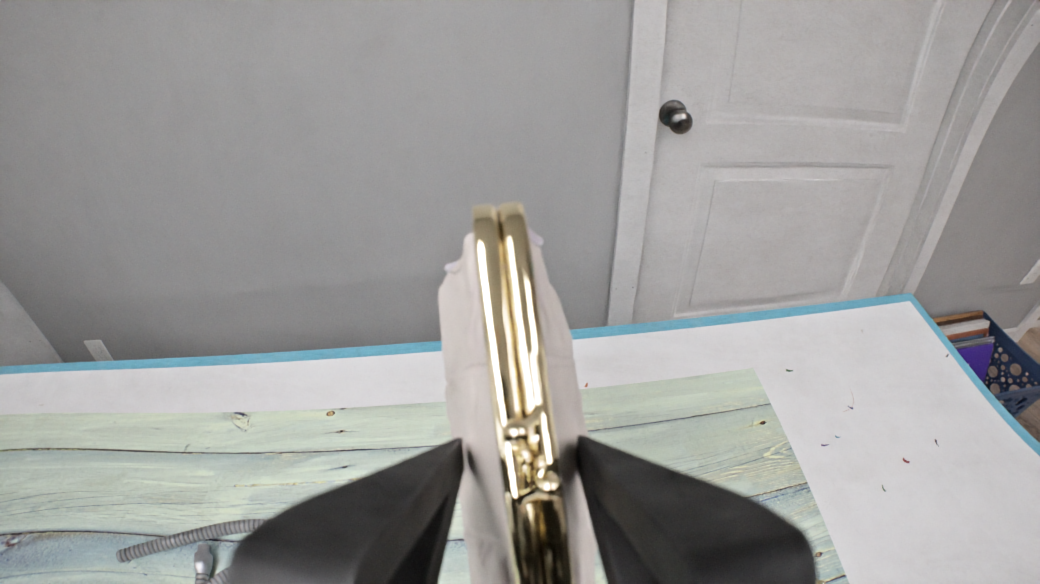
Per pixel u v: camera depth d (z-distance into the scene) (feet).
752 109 3.736
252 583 0.204
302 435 1.740
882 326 2.065
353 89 3.126
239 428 1.753
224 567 1.343
